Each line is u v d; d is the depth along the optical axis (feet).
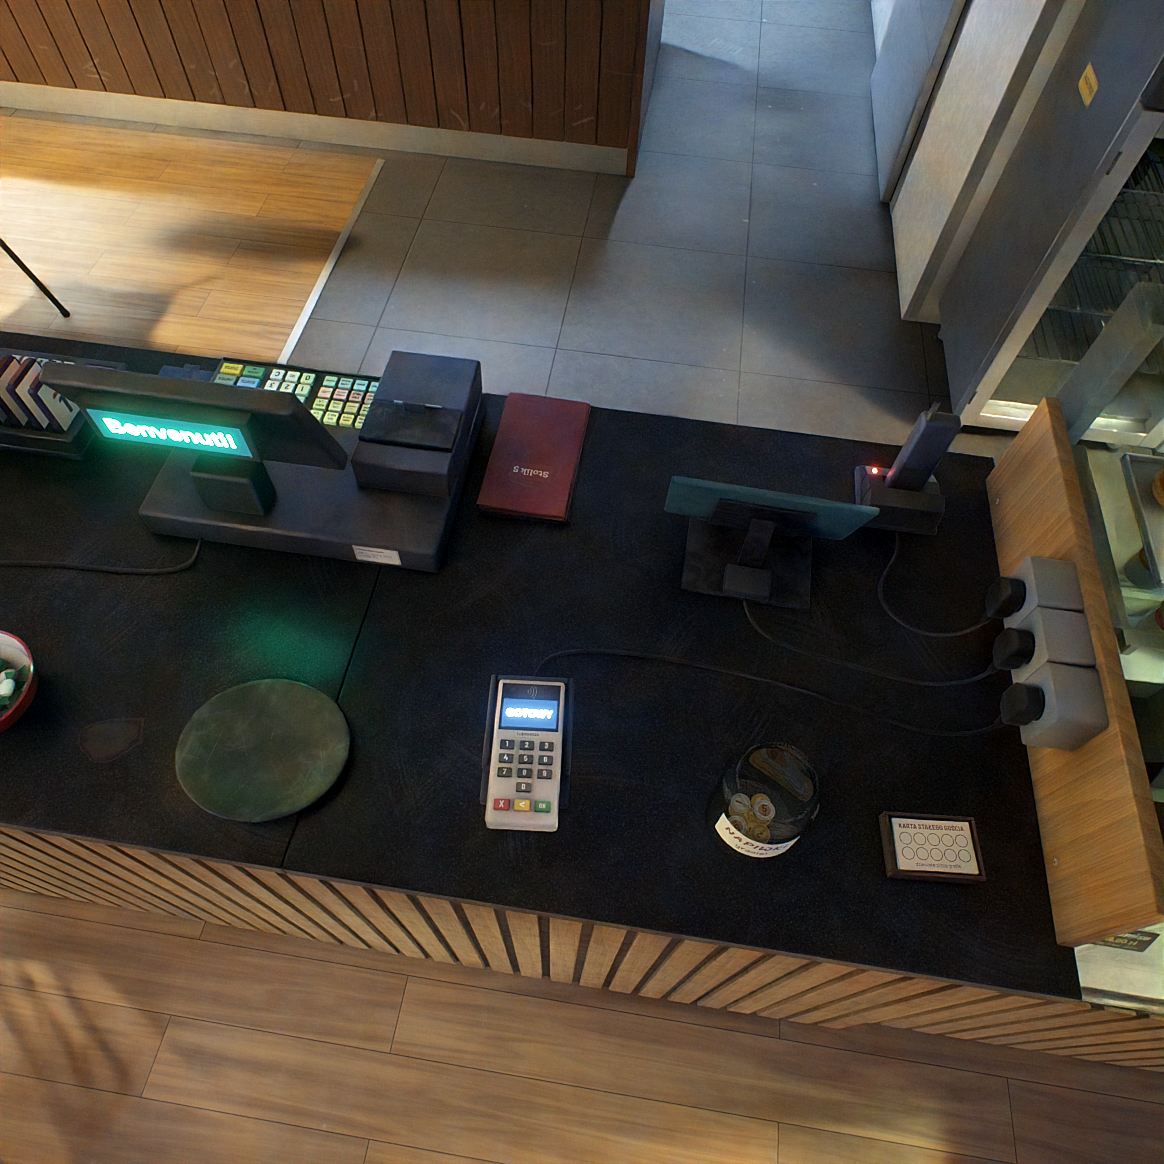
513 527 3.696
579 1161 4.918
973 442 8.123
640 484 3.849
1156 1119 5.107
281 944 5.517
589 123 9.915
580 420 3.963
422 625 3.414
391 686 3.262
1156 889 2.372
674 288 9.269
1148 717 4.195
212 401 2.799
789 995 4.133
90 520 3.658
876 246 9.777
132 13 9.629
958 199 7.857
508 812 2.853
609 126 9.903
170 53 9.956
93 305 8.872
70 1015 5.261
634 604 3.495
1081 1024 3.992
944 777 3.118
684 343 8.786
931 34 8.968
